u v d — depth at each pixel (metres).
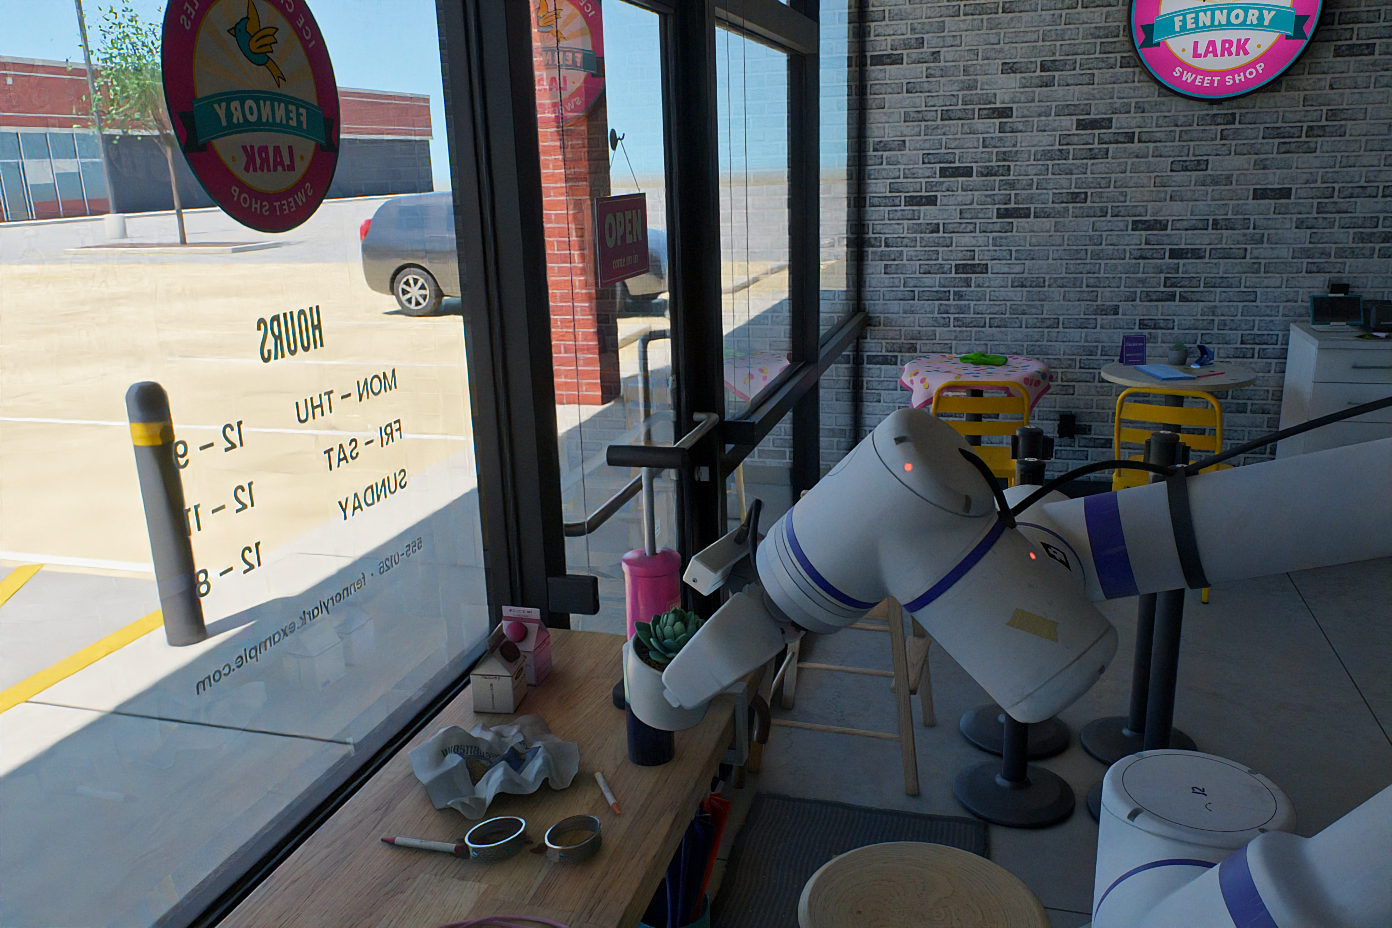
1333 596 4.277
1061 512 0.898
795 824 2.914
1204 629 4.022
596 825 1.186
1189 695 3.543
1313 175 4.897
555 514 1.874
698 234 2.720
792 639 0.891
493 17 1.619
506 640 1.486
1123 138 5.068
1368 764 3.120
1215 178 5.008
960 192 5.327
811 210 4.104
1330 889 0.745
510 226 1.699
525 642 1.524
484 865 1.145
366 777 1.432
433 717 1.594
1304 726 3.334
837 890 1.499
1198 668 3.724
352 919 1.069
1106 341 5.324
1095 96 5.054
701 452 2.872
